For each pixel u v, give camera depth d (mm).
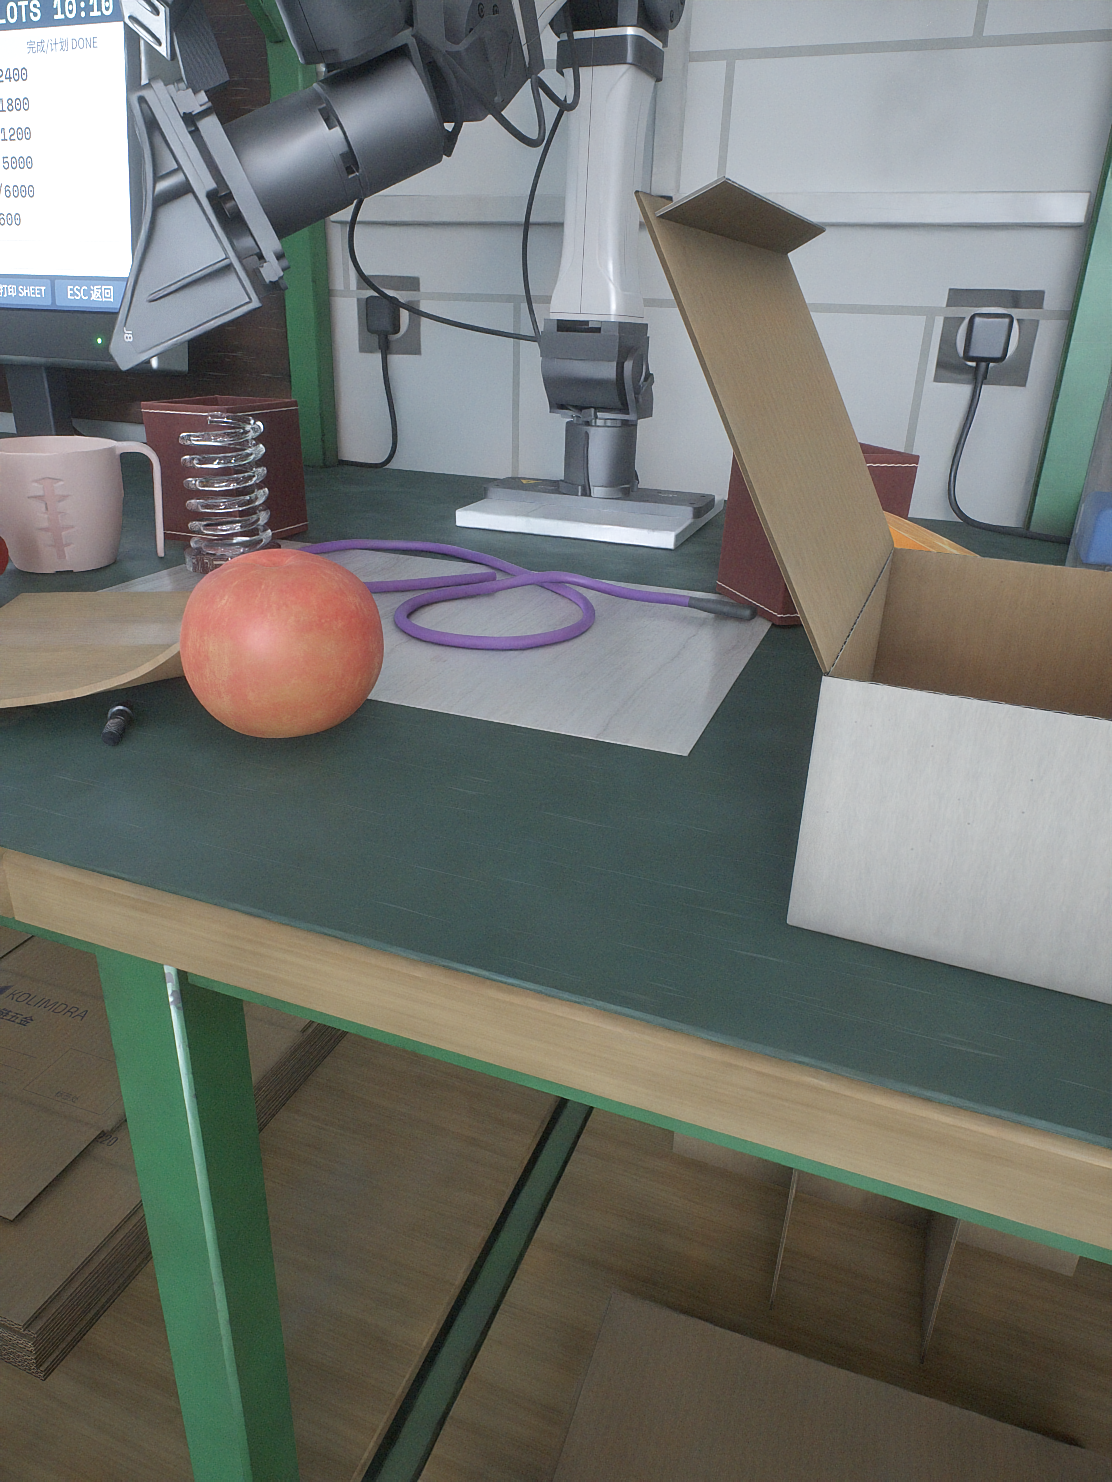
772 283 358
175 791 376
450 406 1071
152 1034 393
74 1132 937
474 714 452
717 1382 774
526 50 579
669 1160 1025
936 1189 249
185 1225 435
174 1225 438
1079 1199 235
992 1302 887
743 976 282
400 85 501
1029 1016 269
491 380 1044
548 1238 935
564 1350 835
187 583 643
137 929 325
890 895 288
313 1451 756
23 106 930
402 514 878
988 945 282
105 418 1196
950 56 806
